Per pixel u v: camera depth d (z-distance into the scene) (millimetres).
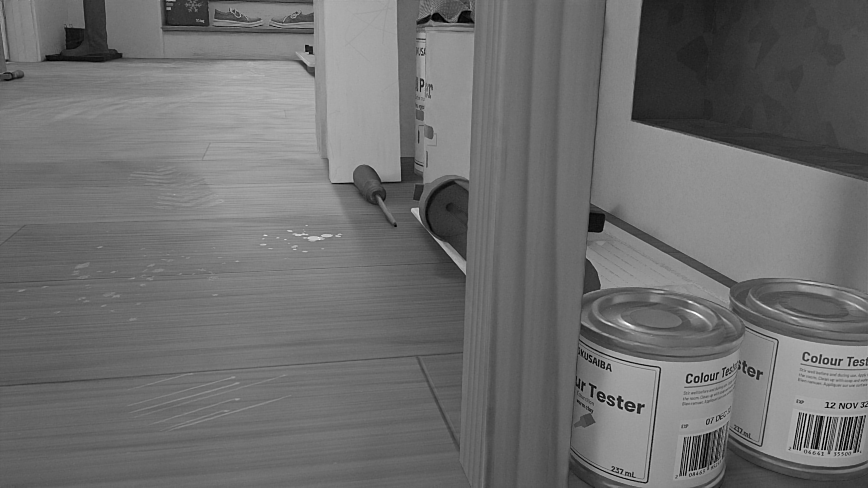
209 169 1017
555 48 256
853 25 574
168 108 1756
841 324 319
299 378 415
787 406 327
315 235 703
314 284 568
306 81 2772
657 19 740
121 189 880
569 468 335
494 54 260
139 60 4119
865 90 565
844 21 583
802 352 319
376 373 423
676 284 538
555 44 256
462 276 595
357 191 900
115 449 341
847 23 580
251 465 331
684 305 342
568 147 267
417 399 394
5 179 921
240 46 4591
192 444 347
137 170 998
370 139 942
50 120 1490
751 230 576
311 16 4682
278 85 2545
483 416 292
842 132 589
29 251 634
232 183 929
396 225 730
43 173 963
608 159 817
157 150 1162
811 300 354
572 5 253
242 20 4595
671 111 771
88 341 457
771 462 336
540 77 258
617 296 347
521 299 280
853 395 319
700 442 306
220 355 441
